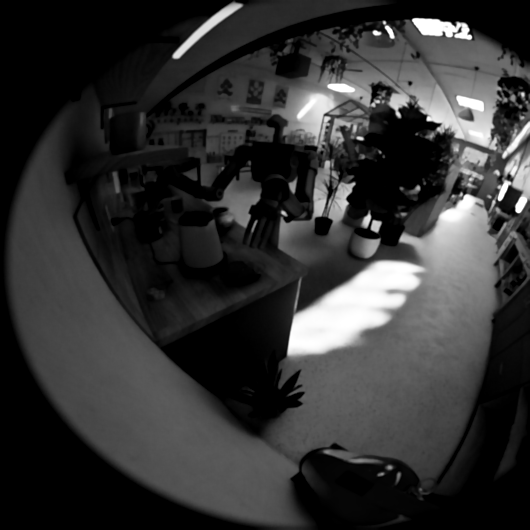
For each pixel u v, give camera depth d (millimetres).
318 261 2376
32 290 53
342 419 975
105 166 186
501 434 633
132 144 250
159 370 292
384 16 382
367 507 91
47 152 75
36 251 68
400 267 2537
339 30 741
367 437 868
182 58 899
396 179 1663
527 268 1655
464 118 3676
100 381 87
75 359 72
